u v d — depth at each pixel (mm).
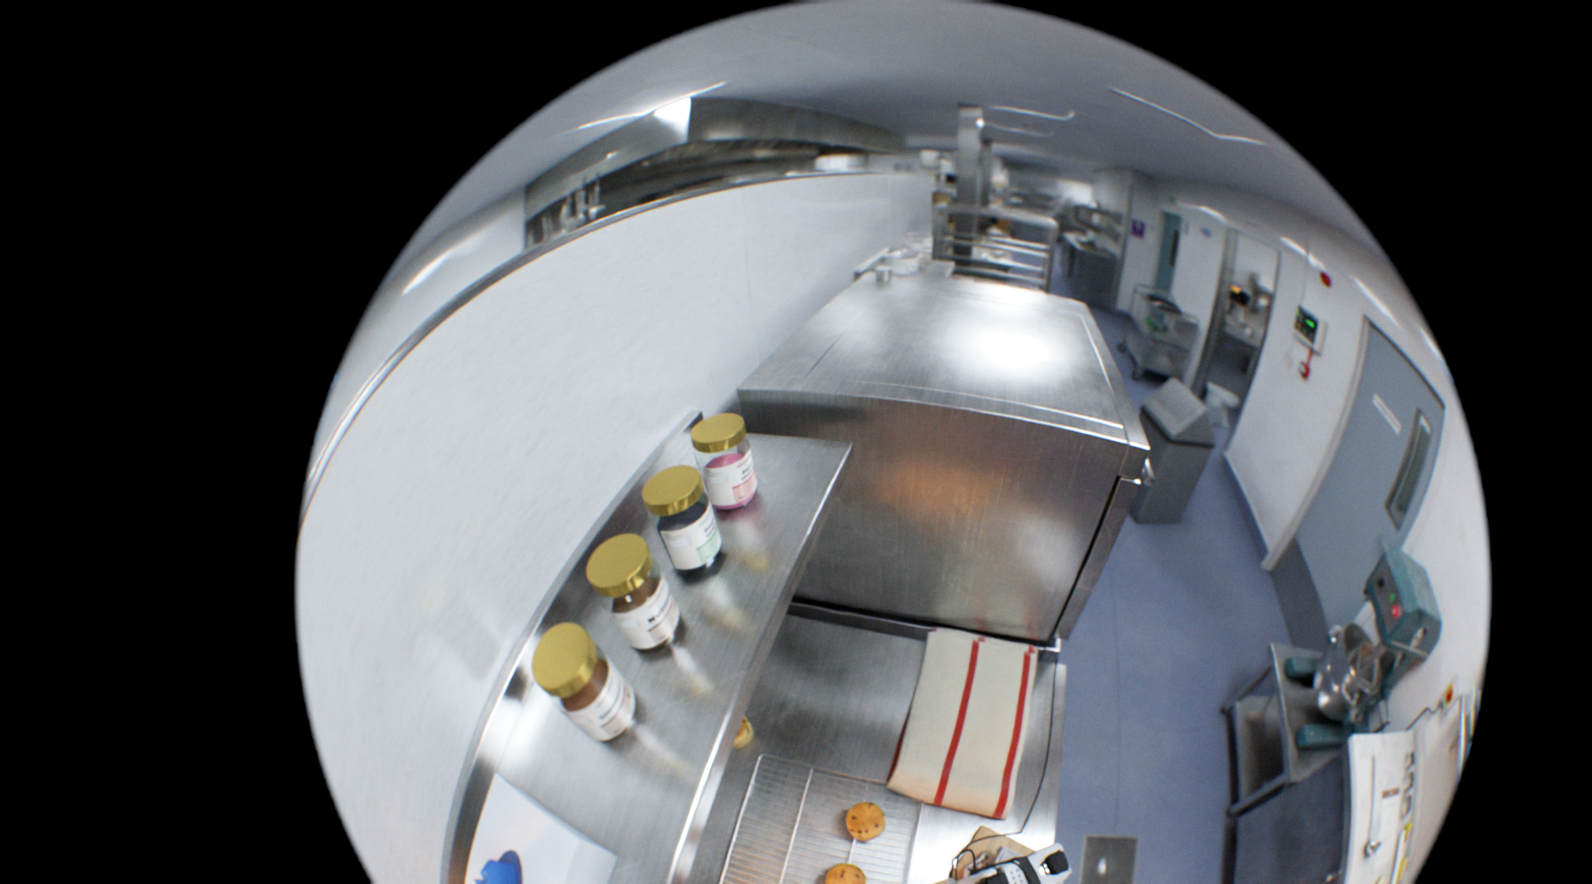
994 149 5786
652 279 469
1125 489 685
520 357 312
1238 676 1974
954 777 811
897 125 3581
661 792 358
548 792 339
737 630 468
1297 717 1282
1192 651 2078
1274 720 1653
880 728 911
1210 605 2264
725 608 484
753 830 770
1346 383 1341
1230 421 3762
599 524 508
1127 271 4951
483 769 316
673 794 358
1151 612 2230
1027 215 1767
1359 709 1035
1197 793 1617
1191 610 2240
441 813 244
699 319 612
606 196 2252
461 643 311
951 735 882
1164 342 3613
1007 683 951
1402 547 1015
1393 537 1137
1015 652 997
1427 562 791
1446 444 450
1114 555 2472
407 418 184
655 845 326
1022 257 7897
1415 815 449
